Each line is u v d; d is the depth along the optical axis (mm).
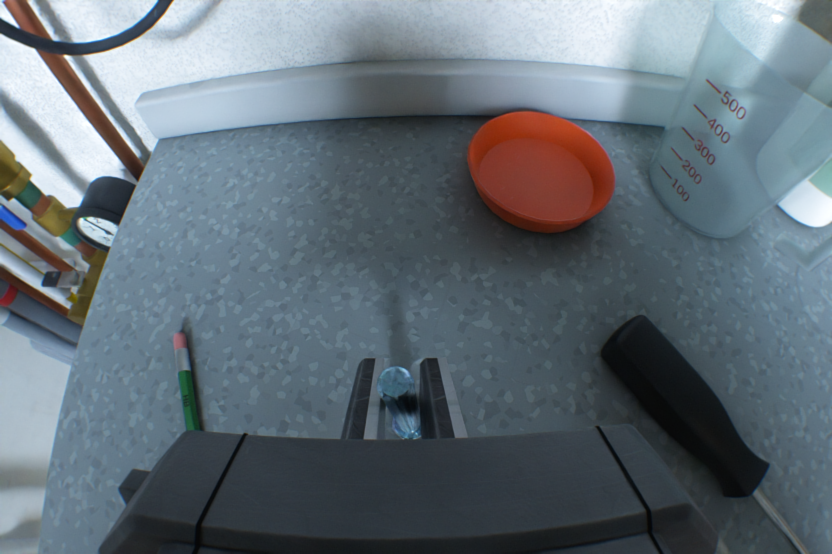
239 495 55
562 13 215
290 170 257
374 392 108
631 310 201
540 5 211
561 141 248
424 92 255
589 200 230
